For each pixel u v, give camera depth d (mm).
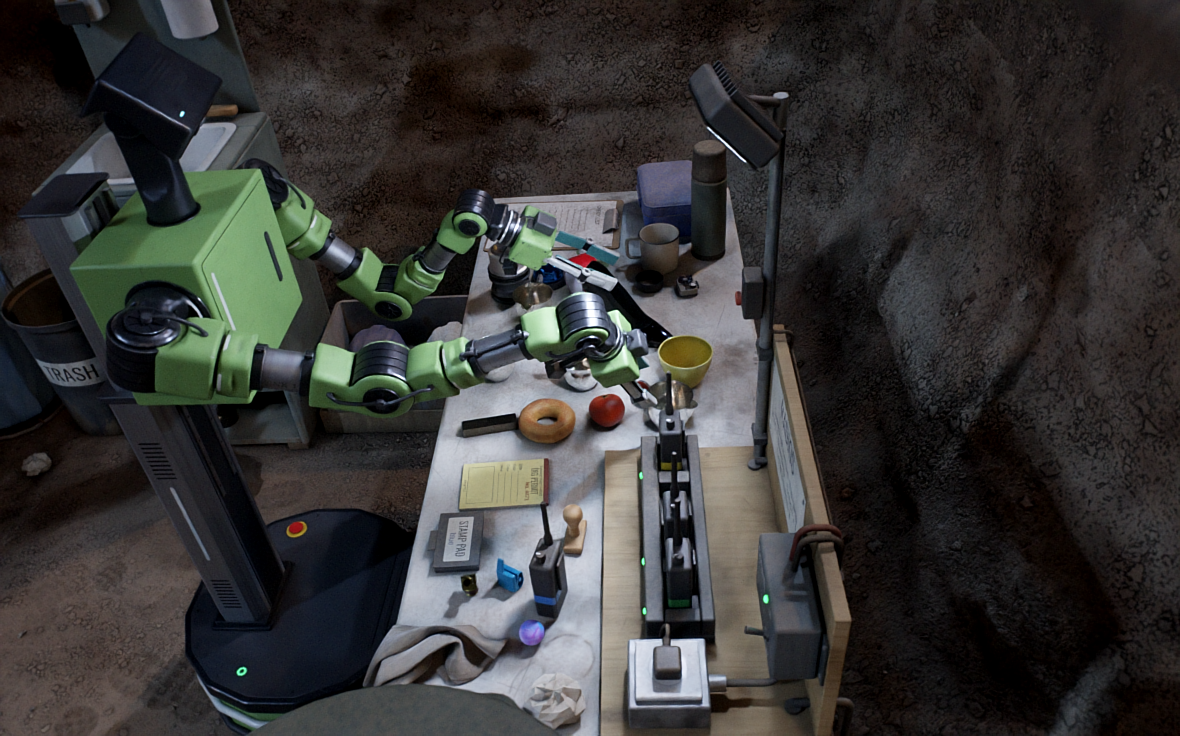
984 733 1706
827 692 1091
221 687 1870
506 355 1317
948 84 2450
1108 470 1585
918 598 1924
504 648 1330
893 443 2200
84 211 1390
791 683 1233
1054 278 1773
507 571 1398
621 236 2183
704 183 1954
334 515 2212
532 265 1642
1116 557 1534
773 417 1435
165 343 1263
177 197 1381
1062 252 1754
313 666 1890
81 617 2360
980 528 1829
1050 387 1767
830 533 1097
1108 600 1531
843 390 2497
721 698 1224
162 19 2383
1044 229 1826
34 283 2821
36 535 2595
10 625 2356
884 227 2607
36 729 2119
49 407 3038
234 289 1421
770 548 1142
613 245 2149
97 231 1411
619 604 1352
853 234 2763
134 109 1221
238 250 1437
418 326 2970
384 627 1950
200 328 1288
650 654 1217
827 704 1107
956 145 2393
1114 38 1635
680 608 1279
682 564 1236
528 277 2025
